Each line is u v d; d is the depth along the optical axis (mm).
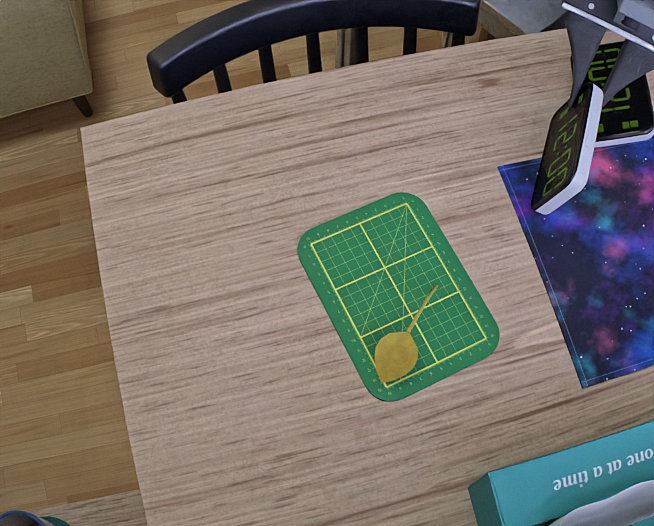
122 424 1704
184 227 712
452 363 650
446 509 599
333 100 773
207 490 608
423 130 757
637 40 661
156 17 2232
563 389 640
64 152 2025
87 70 1852
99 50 2181
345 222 710
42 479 1645
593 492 525
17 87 1818
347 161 741
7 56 1709
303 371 652
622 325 662
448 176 733
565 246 697
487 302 677
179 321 672
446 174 734
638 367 644
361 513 599
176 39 864
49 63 1779
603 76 754
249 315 674
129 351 661
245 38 900
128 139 756
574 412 631
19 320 1815
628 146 746
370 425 631
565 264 689
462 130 757
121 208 722
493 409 635
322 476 613
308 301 679
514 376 647
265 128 759
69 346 1786
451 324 666
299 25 916
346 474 613
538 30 992
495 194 724
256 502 604
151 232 711
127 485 1642
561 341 660
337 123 761
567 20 671
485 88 780
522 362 652
